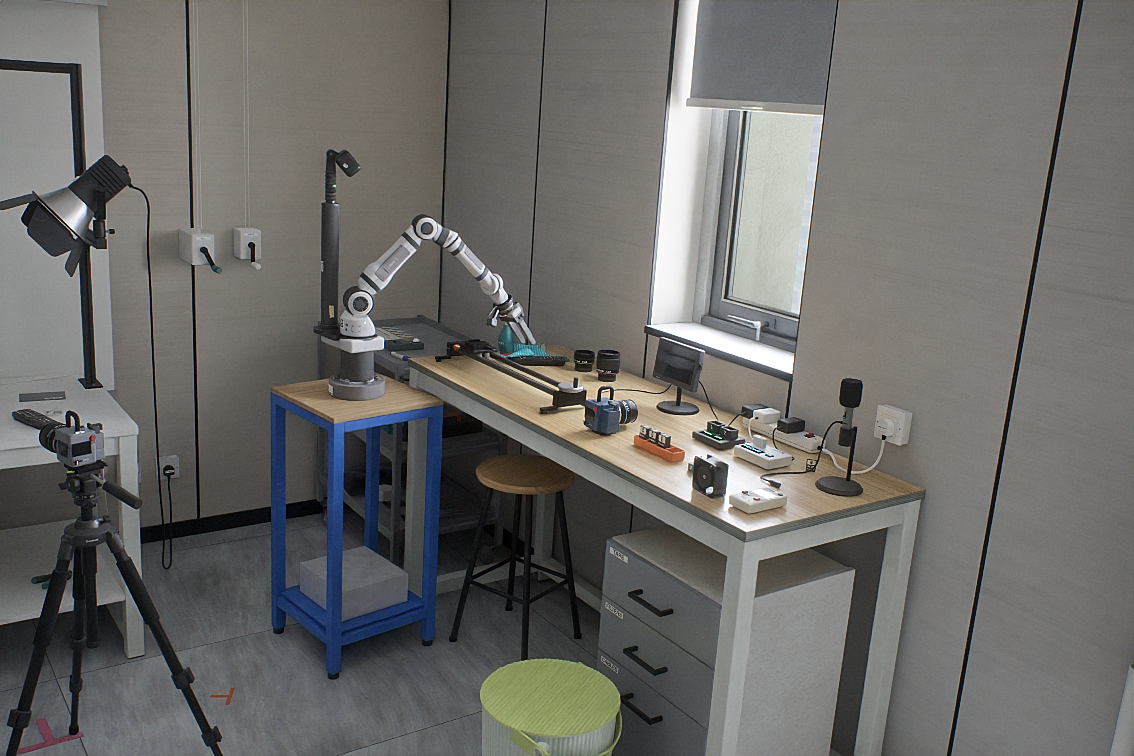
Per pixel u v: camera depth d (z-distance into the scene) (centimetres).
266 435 429.7
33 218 300.2
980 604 251.4
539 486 329.0
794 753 273.7
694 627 252.0
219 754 263.1
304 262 421.2
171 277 393.5
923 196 254.3
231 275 406.0
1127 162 214.1
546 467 346.3
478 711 314.3
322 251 322.3
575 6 361.2
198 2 376.0
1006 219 237.0
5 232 351.8
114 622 350.9
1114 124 215.5
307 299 425.6
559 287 384.2
